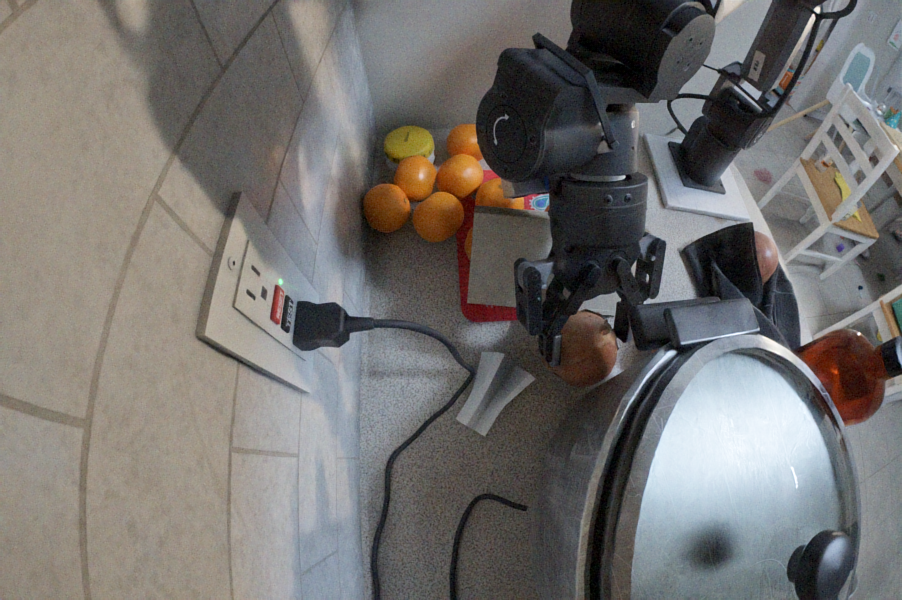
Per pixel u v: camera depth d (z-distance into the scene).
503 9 0.370
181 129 0.107
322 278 0.276
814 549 0.100
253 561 0.129
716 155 0.417
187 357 0.114
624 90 0.177
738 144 0.397
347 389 0.324
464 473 0.334
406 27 0.389
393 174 0.496
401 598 0.279
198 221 0.123
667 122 0.527
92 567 0.050
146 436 0.087
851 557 0.088
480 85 0.478
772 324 0.355
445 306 0.410
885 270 1.466
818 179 1.157
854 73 1.176
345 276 0.343
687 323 0.211
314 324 0.201
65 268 0.062
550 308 0.309
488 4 0.363
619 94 0.178
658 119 0.523
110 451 0.071
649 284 0.306
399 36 0.400
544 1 0.357
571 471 0.225
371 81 0.460
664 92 0.177
